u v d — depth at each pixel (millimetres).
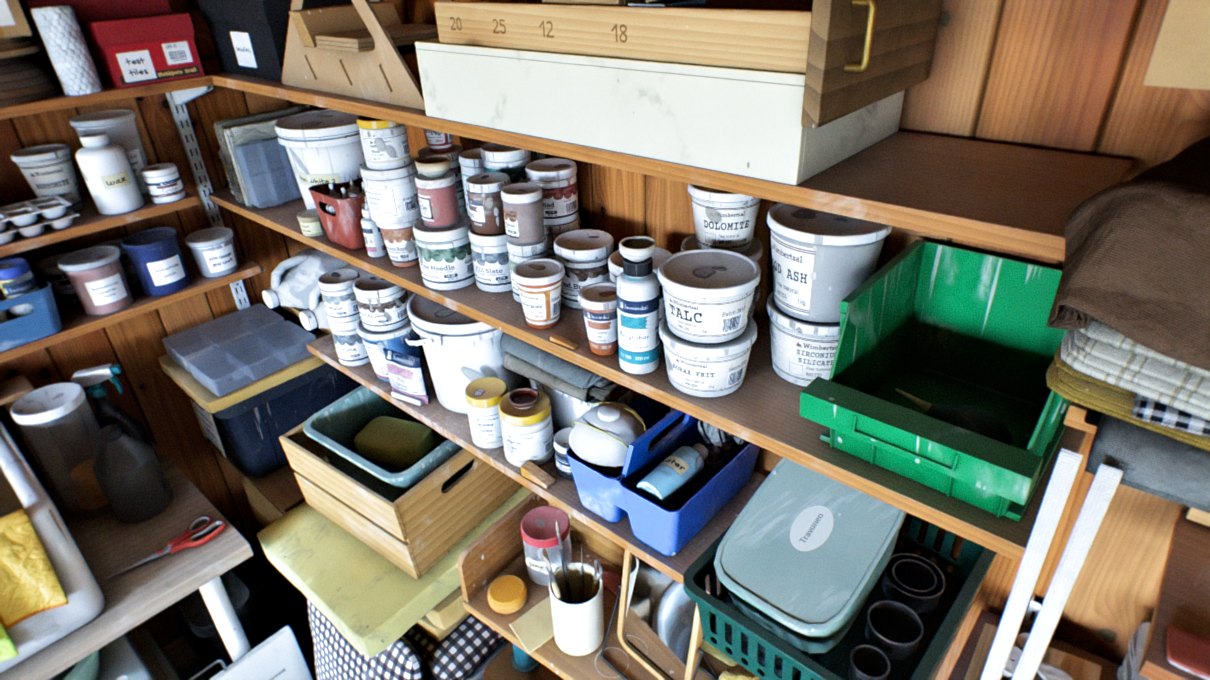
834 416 669
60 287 1425
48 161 1317
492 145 1161
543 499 1348
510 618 1213
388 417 1544
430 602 1329
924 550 952
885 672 808
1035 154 683
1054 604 495
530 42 779
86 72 1235
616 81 718
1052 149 708
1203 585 660
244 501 1987
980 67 722
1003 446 598
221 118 1642
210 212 1671
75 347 1559
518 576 1293
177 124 1570
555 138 810
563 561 1132
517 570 1306
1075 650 885
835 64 575
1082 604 879
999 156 683
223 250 1520
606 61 717
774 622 793
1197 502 419
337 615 1279
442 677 1340
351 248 1302
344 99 1092
